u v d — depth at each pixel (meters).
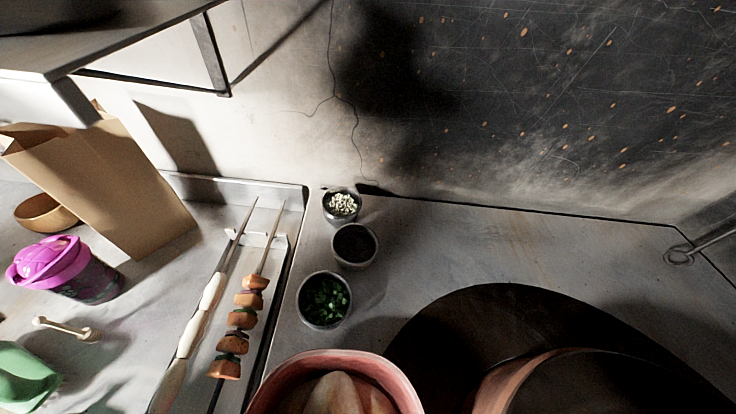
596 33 0.319
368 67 0.369
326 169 0.534
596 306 0.425
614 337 0.392
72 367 0.384
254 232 0.502
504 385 0.271
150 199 0.467
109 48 0.131
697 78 0.351
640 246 0.525
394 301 0.399
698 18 0.301
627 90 0.370
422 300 0.404
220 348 0.360
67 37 0.134
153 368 0.392
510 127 0.429
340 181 0.560
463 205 0.559
